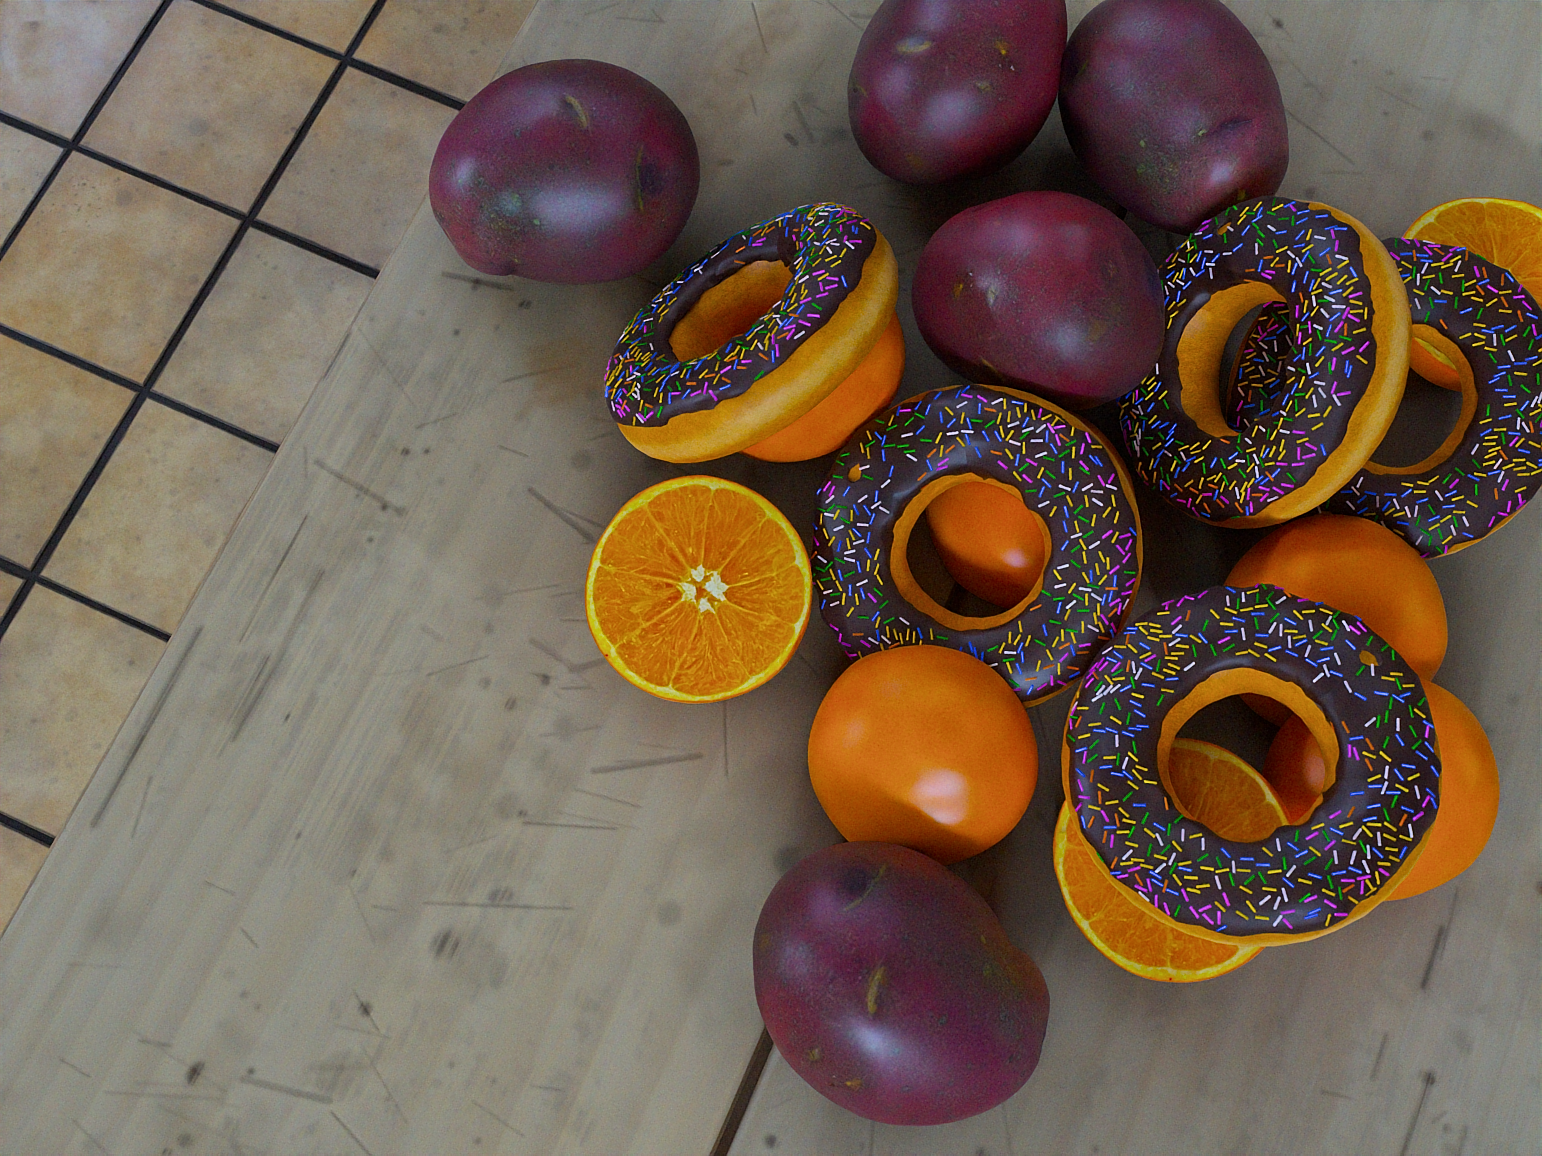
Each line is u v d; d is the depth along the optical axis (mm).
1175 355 506
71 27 1569
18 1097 468
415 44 1569
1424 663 473
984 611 516
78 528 1420
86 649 1388
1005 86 501
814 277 455
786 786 498
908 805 457
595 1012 478
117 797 494
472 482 526
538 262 508
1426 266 486
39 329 1475
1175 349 505
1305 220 465
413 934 484
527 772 498
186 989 478
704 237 553
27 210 1512
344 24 1574
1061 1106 472
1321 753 459
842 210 480
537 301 545
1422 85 575
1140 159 508
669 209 505
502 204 495
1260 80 498
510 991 479
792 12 580
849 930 422
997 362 478
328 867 489
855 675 471
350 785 496
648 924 486
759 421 455
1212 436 488
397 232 1509
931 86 501
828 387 457
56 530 1422
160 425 1449
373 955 482
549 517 523
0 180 1519
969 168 521
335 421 531
